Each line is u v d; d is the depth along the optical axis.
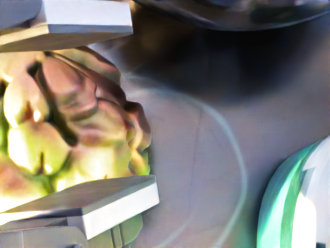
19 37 0.121
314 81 0.228
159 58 0.232
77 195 0.143
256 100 0.230
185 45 0.231
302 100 0.228
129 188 0.142
